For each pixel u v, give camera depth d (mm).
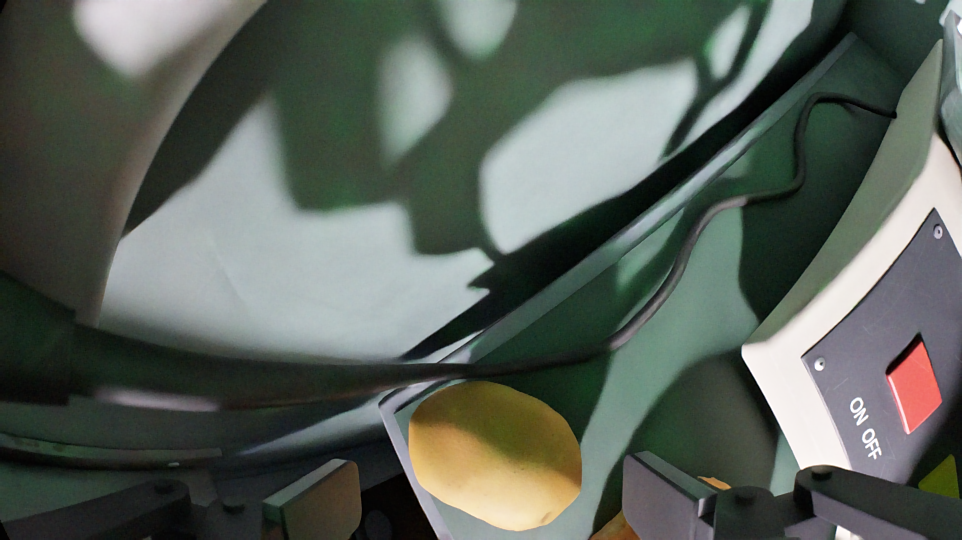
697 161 198
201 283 59
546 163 106
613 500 109
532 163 102
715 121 156
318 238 76
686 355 119
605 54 75
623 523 94
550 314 146
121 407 60
